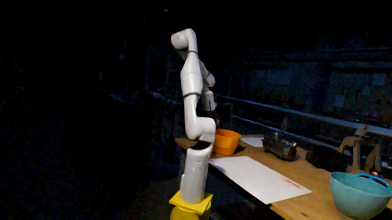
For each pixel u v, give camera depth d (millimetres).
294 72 6425
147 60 8771
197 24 11467
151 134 2825
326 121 2507
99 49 11655
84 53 11296
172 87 5939
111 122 3494
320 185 993
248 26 8287
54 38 10451
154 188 2264
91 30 11460
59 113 4990
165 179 2493
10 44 9597
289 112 2913
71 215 1698
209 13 10568
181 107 8736
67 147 3051
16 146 2856
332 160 1213
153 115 2793
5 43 9501
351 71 5169
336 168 1169
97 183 2214
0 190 1892
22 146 2881
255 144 1544
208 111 1209
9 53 9624
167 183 2406
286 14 6973
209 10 10587
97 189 2106
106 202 1921
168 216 1842
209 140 784
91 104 5251
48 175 2243
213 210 1637
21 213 1648
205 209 794
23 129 3562
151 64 13384
